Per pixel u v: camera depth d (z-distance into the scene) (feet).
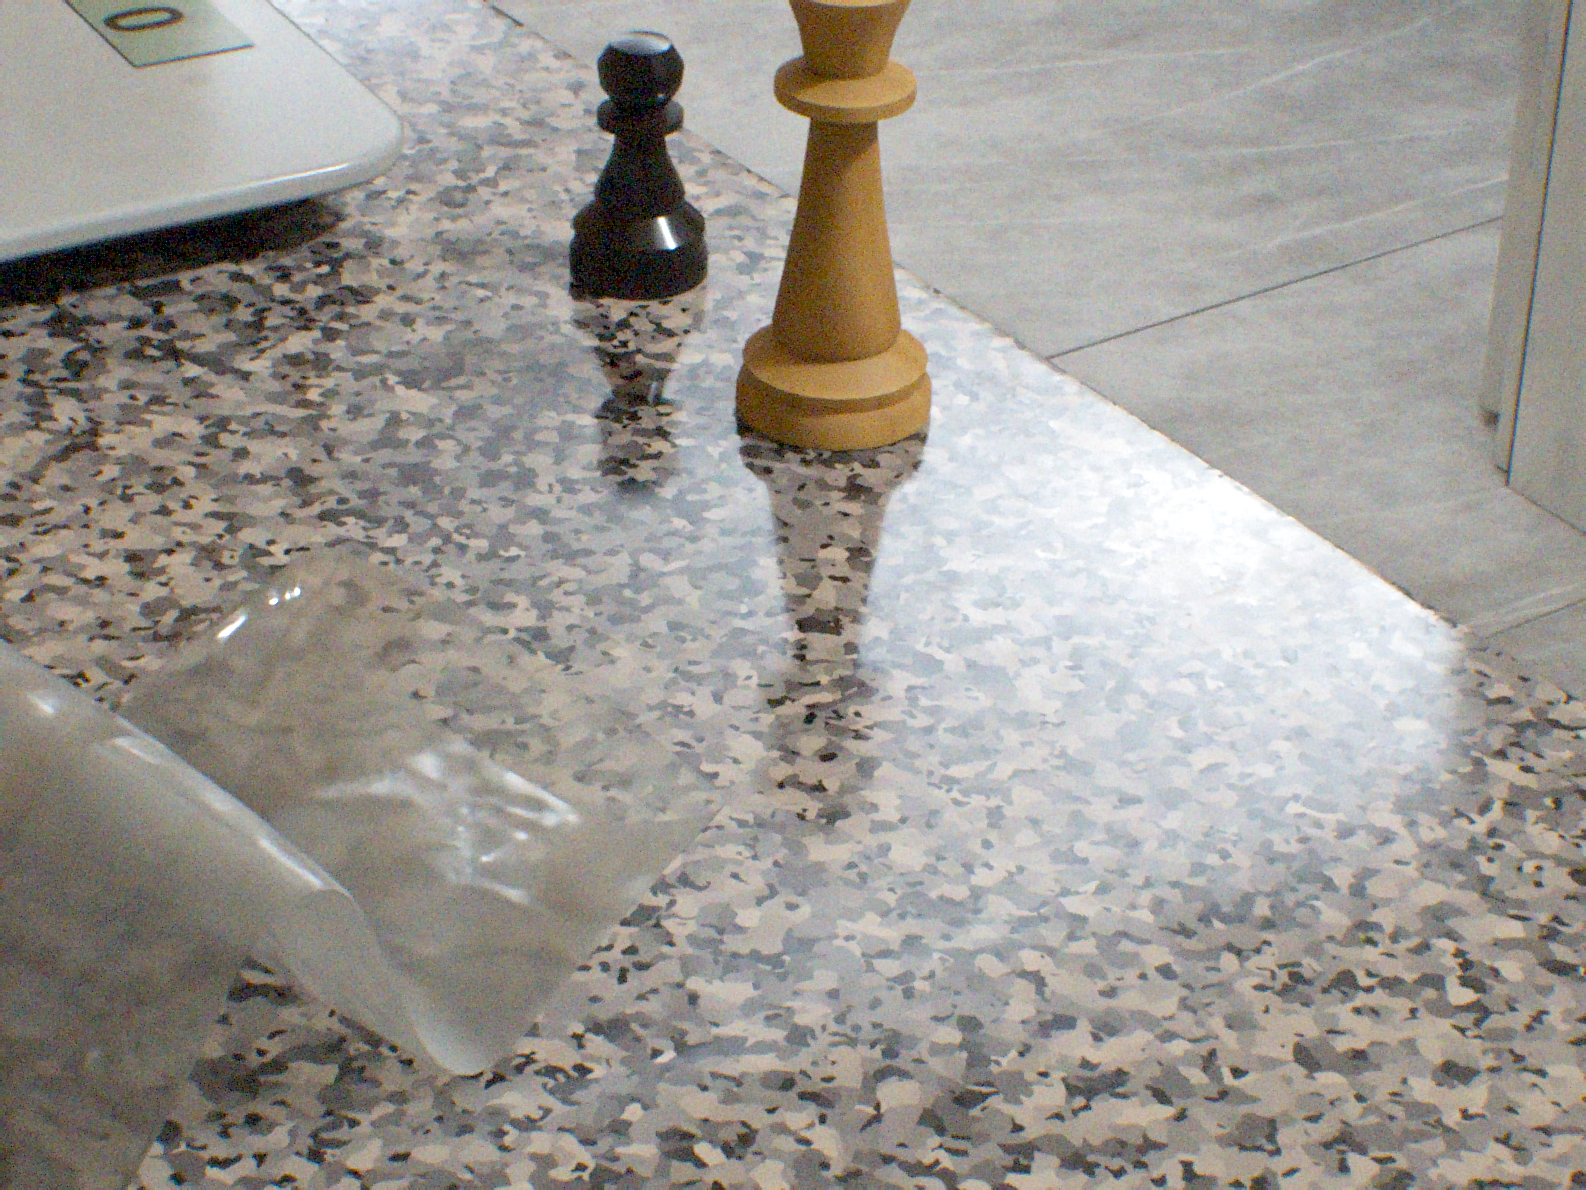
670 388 2.218
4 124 2.348
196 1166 1.625
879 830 1.850
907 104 2.098
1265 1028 1.728
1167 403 8.608
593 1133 1.652
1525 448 8.255
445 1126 1.653
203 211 2.282
